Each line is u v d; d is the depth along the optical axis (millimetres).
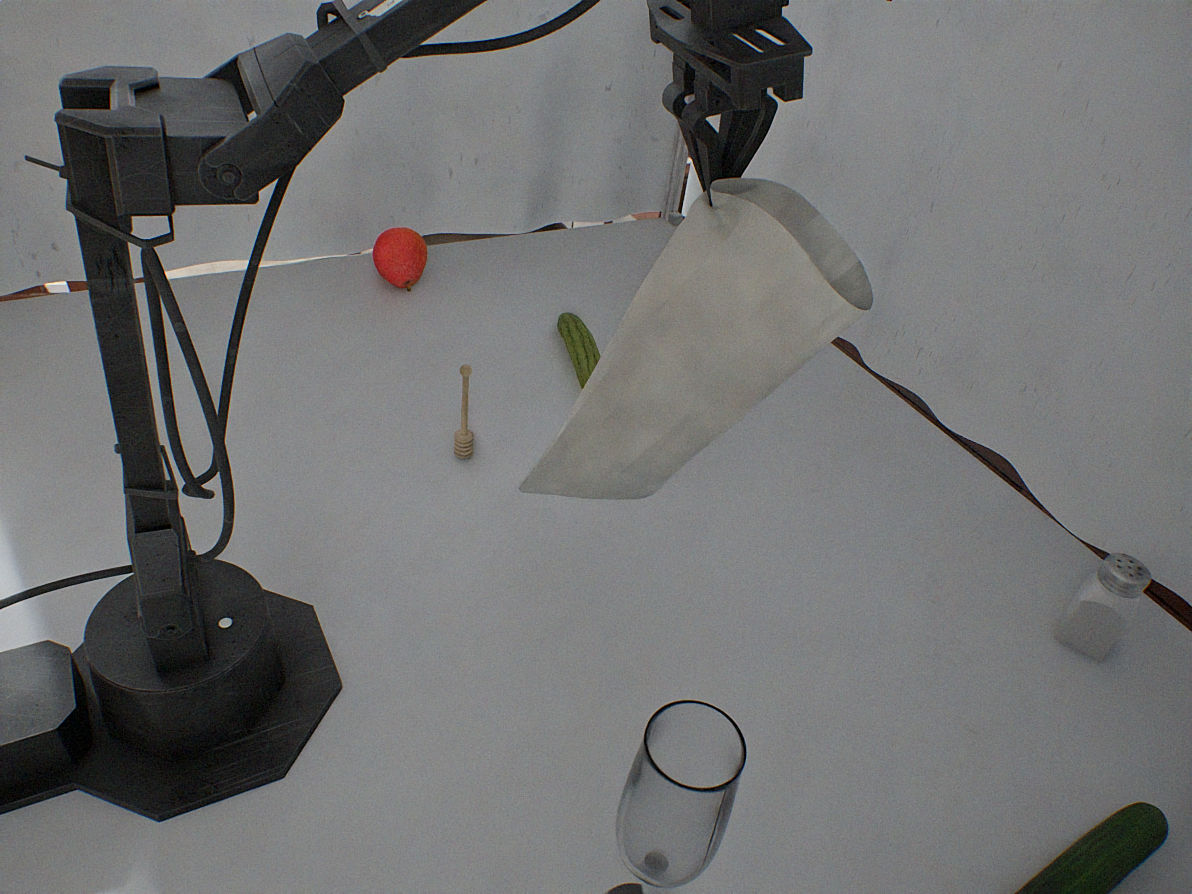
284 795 614
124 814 589
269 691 653
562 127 1310
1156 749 729
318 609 747
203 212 1142
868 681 754
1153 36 775
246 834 589
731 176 555
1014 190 934
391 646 726
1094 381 894
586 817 628
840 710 727
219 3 1001
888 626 807
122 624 612
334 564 789
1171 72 776
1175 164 787
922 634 804
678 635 771
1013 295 956
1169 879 637
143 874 560
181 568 544
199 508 824
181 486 844
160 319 424
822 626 798
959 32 951
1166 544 876
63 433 884
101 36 959
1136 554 904
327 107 420
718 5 483
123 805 589
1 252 1043
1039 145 893
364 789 625
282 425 934
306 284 1170
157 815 582
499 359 1080
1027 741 722
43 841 568
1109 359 873
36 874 551
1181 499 851
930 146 1013
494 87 1216
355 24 421
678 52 527
